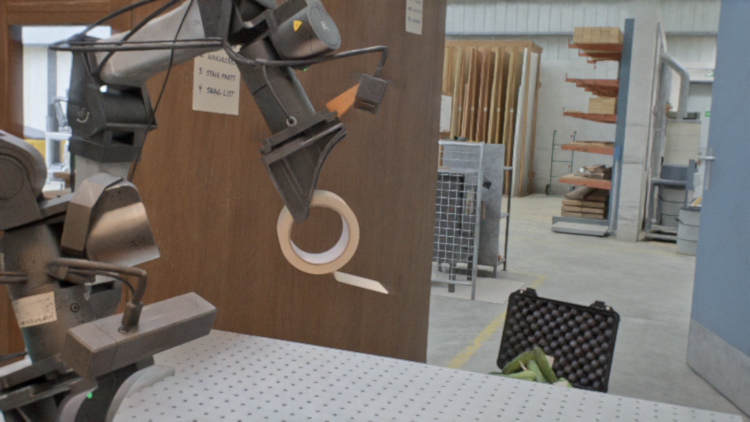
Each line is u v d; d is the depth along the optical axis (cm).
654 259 680.7
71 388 55.2
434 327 412.6
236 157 170.3
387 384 112.0
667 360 372.3
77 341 50.8
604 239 795.9
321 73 206.4
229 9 82.6
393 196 267.6
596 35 851.7
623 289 540.3
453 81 1319.9
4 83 147.7
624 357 373.8
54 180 1152.9
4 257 59.3
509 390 112.0
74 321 59.4
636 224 781.1
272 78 84.2
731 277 320.3
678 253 720.5
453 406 104.5
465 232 513.0
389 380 113.8
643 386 331.6
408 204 283.4
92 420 63.3
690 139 780.1
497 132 1257.5
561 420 101.3
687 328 437.4
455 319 432.1
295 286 202.9
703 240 351.8
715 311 334.5
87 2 138.3
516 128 1225.0
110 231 60.9
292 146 82.4
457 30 1404.2
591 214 901.9
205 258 162.4
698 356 350.3
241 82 169.6
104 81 95.3
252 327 183.5
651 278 587.9
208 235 162.7
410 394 108.3
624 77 859.0
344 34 217.9
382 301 266.4
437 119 307.9
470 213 478.7
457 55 1253.9
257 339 131.7
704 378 342.5
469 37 1396.3
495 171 550.1
